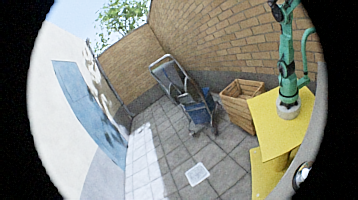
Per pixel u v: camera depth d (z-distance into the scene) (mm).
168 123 2171
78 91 1466
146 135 2212
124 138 2300
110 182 1004
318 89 180
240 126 1134
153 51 3545
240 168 775
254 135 960
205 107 1277
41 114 483
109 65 3197
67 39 1485
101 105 2112
